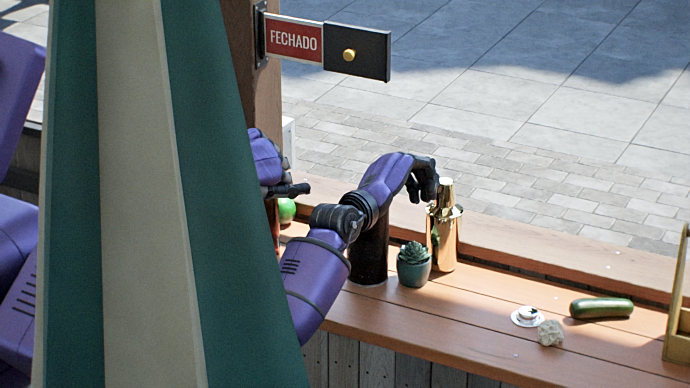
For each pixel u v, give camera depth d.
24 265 2.031
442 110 6.272
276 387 1.531
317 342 3.468
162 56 1.302
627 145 5.930
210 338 1.477
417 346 2.790
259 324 1.493
